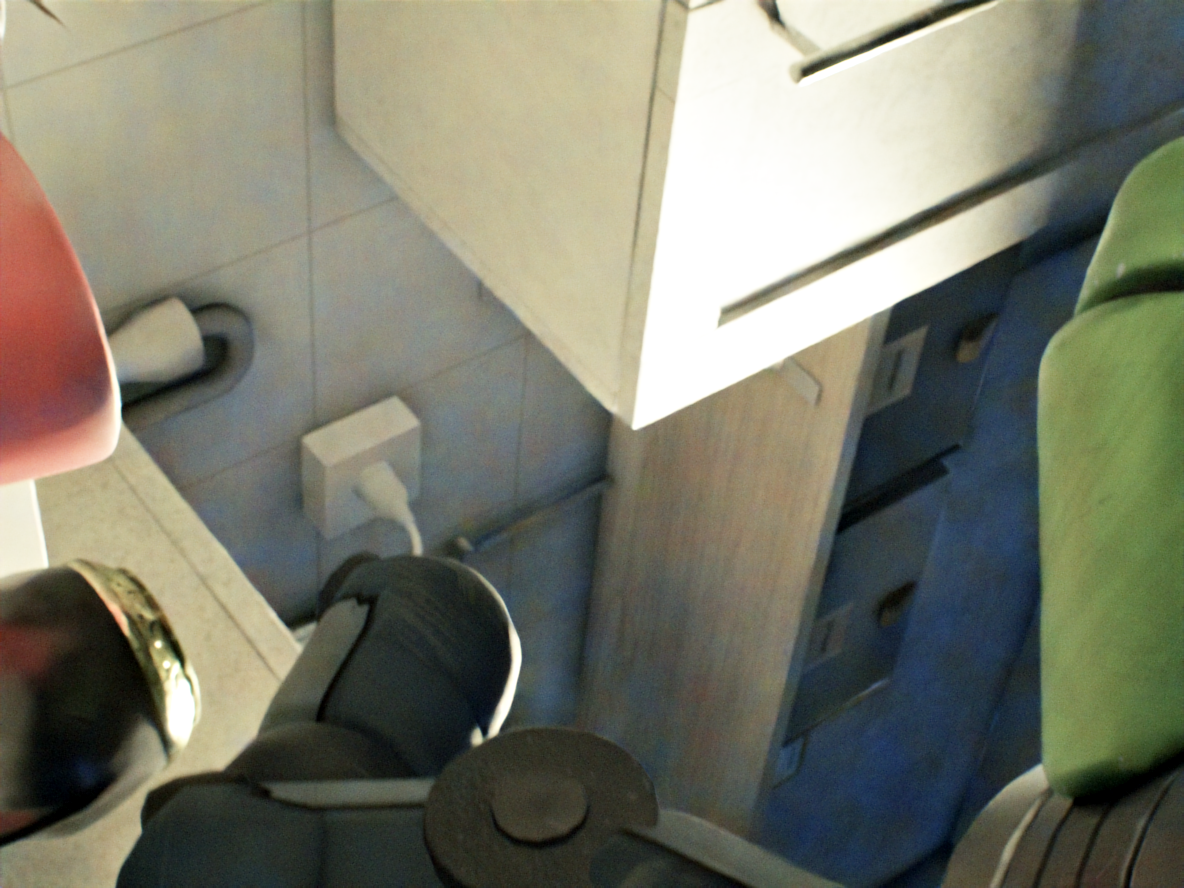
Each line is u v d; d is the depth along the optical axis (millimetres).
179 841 142
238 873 141
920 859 3201
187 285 1427
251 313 1485
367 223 1499
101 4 1235
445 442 1731
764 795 1936
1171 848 349
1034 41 1260
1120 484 389
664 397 1244
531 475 1844
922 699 2778
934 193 1302
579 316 1242
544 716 2150
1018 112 1301
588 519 1952
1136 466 387
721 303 1232
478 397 1719
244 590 1154
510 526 1851
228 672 1115
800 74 1046
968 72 1237
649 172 1117
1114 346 397
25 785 662
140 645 680
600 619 2044
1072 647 392
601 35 1101
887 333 1559
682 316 1201
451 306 1620
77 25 1234
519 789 143
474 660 175
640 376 1214
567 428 1831
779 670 1797
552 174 1201
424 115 1300
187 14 1278
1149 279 409
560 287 1246
